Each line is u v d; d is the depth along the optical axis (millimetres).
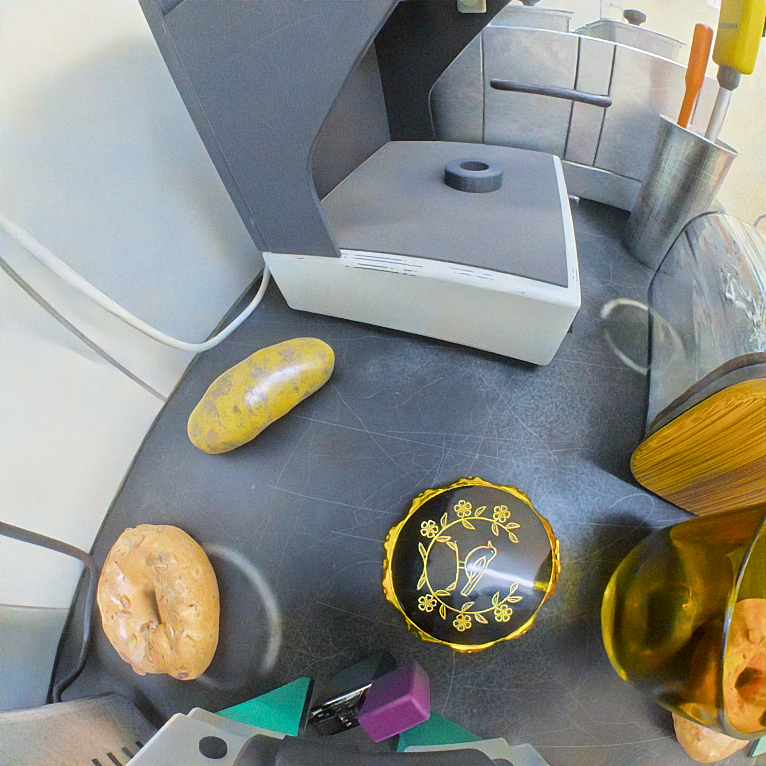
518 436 145
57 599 109
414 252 137
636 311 169
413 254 136
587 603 94
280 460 162
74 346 124
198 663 91
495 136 223
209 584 114
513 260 124
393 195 173
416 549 115
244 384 150
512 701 78
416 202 164
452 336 164
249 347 212
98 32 52
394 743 51
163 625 98
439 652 99
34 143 62
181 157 146
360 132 196
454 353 178
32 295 94
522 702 76
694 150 94
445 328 161
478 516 117
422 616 99
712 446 66
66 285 110
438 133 244
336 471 153
